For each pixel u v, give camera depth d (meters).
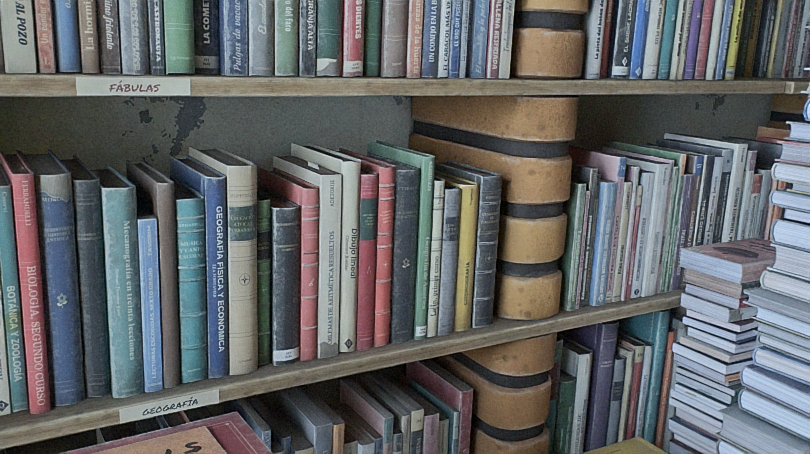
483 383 1.136
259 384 0.876
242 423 0.715
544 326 1.090
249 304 0.869
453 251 1.002
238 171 0.828
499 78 0.981
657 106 1.543
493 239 1.032
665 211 1.202
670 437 1.397
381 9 0.890
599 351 1.258
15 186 0.725
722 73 1.201
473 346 1.029
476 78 0.958
